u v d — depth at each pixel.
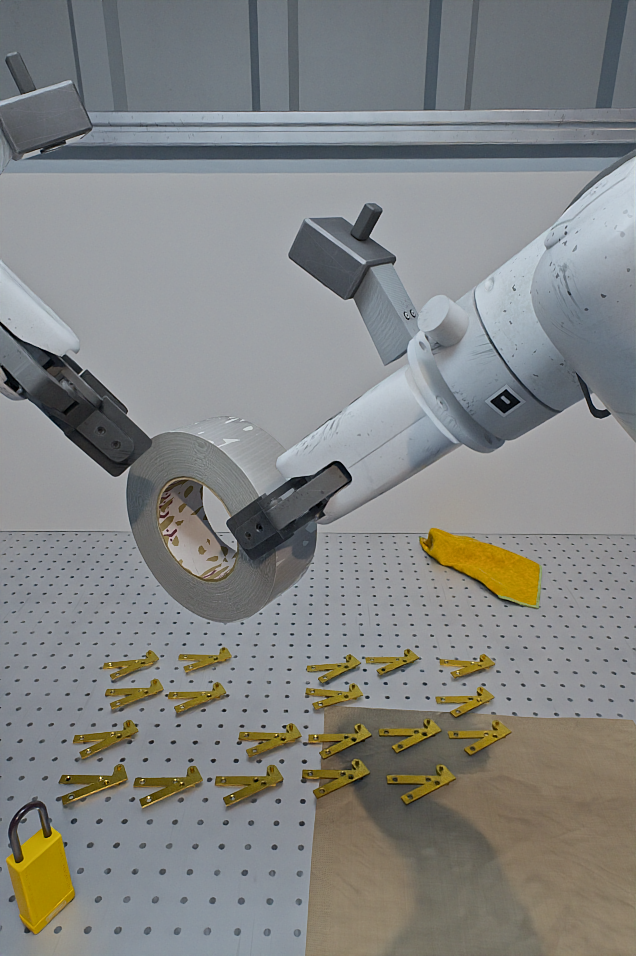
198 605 0.464
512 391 0.280
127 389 1.074
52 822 0.611
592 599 0.968
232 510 0.412
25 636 0.884
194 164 0.938
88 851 0.583
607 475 1.121
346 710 0.748
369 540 1.148
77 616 0.929
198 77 1.085
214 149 0.930
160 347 1.045
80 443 0.355
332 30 1.058
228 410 1.086
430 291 1.003
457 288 1.001
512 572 1.027
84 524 1.177
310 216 0.963
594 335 0.187
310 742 0.701
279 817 0.615
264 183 0.947
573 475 1.122
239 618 0.442
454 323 0.280
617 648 0.859
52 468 1.134
